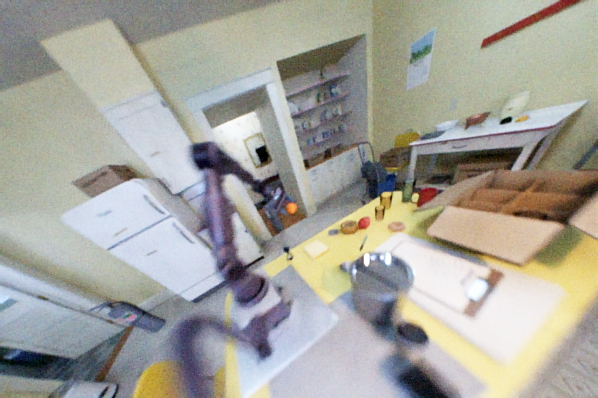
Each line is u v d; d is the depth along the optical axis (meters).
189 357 0.103
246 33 1.417
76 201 1.483
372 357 0.396
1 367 1.976
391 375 0.355
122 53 1.039
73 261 1.707
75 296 1.771
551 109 1.085
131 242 1.357
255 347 0.305
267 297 0.464
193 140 1.664
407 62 1.733
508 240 0.379
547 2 0.954
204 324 0.190
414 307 0.451
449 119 1.698
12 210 1.314
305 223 2.755
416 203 0.822
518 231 0.369
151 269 1.555
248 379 0.450
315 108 2.403
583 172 0.409
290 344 0.489
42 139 1.205
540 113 1.099
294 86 2.287
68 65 0.966
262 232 2.683
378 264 0.424
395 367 0.363
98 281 1.926
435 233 0.514
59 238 1.557
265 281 0.491
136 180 1.212
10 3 0.697
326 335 0.484
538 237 0.342
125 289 2.131
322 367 0.420
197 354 0.108
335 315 0.510
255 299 0.447
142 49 1.208
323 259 0.772
